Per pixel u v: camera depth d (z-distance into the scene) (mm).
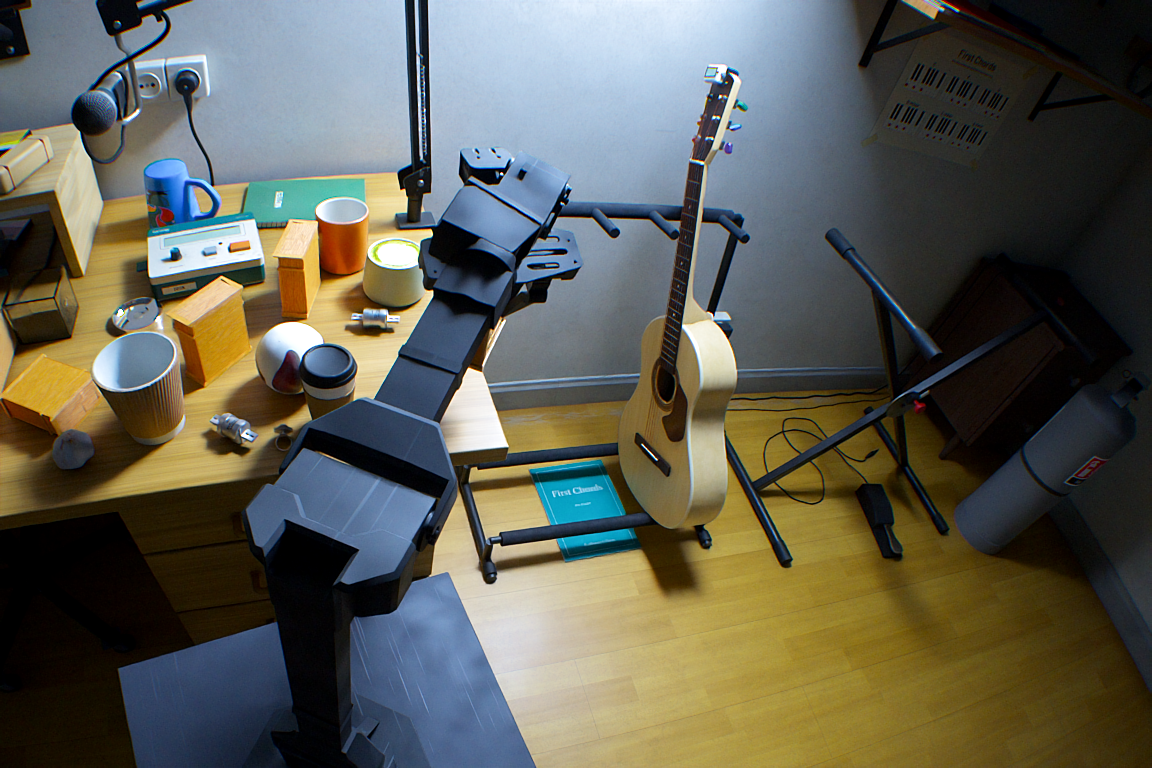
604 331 1708
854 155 1330
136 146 1003
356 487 388
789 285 1683
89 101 585
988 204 1511
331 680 439
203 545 892
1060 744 1518
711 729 1450
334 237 915
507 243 445
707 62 1094
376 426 401
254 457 780
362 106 1059
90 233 965
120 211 1032
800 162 1333
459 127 1138
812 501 1849
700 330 1308
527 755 756
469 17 955
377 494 387
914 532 1846
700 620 1595
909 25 1042
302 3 874
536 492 1737
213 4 836
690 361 1311
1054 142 1331
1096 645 1718
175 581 941
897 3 998
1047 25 1031
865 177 1391
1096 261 1636
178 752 706
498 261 442
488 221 446
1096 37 1049
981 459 2083
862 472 1945
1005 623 1712
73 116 593
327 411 760
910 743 1479
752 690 1512
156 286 883
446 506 395
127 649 1362
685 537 1720
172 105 961
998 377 1722
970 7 886
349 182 1112
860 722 1496
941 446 2080
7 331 800
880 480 1940
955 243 1632
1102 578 1809
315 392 732
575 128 1185
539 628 1535
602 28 1009
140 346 734
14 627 1259
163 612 1440
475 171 557
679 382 1367
